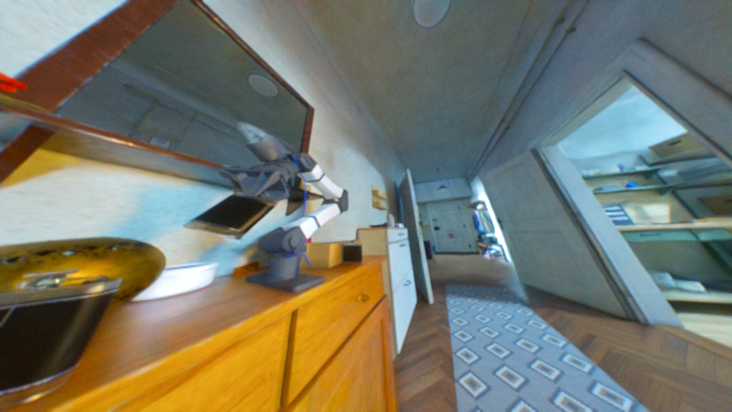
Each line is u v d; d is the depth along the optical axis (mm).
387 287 989
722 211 1504
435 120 2449
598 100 1093
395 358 892
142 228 344
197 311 213
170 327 176
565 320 1167
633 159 1966
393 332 896
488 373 768
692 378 701
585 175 1945
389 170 2766
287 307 230
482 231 4195
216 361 161
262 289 293
